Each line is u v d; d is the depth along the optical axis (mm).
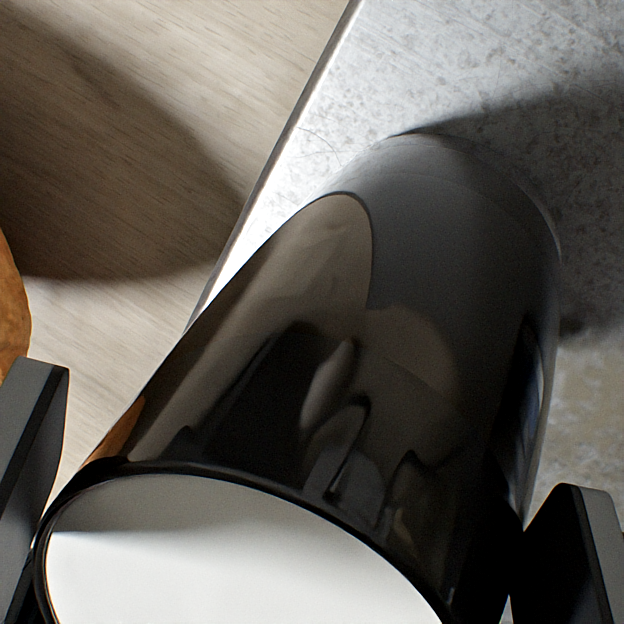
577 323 225
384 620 95
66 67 306
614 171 204
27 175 333
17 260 355
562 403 237
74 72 306
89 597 111
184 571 101
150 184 318
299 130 225
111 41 296
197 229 320
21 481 90
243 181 305
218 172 307
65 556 108
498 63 201
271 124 292
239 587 100
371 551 90
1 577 89
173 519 98
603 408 233
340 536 91
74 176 326
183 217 320
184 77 294
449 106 209
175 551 100
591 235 213
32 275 356
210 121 299
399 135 217
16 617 1696
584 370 229
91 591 110
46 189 333
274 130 293
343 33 211
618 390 229
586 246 215
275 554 95
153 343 351
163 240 327
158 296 340
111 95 306
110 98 306
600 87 196
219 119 297
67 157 323
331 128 222
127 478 97
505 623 281
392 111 215
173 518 98
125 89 303
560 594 105
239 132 297
